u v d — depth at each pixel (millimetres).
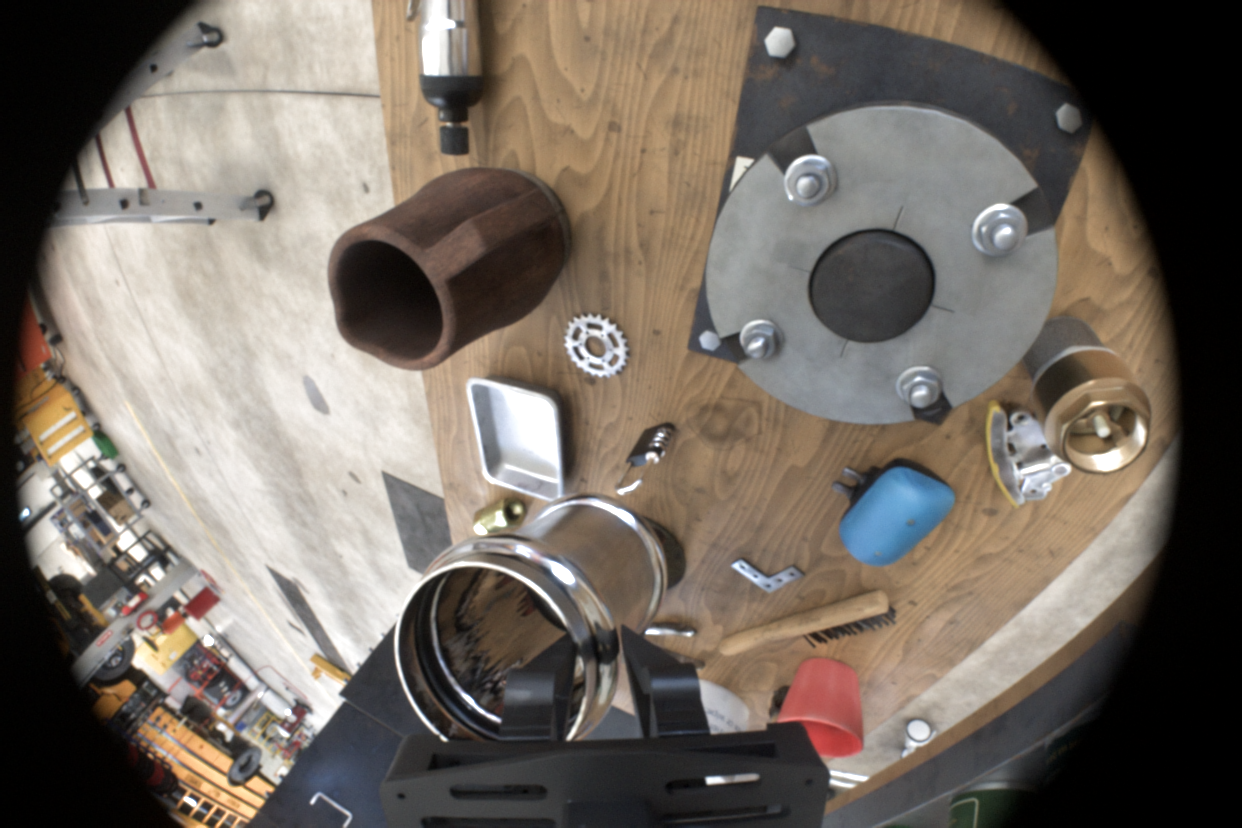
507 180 376
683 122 355
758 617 649
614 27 334
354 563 3630
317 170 1634
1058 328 308
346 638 5121
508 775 151
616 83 357
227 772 10490
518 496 713
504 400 604
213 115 1678
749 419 480
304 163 1639
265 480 3472
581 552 305
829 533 519
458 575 315
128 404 4067
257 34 1401
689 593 679
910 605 529
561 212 423
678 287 432
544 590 245
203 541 5665
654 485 586
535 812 154
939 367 277
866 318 270
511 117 404
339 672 6254
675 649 780
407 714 1696
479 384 585
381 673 1798
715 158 361
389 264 389
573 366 532
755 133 330
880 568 517
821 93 300
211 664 11796
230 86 1567
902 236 250
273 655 8523
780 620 624
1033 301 236
